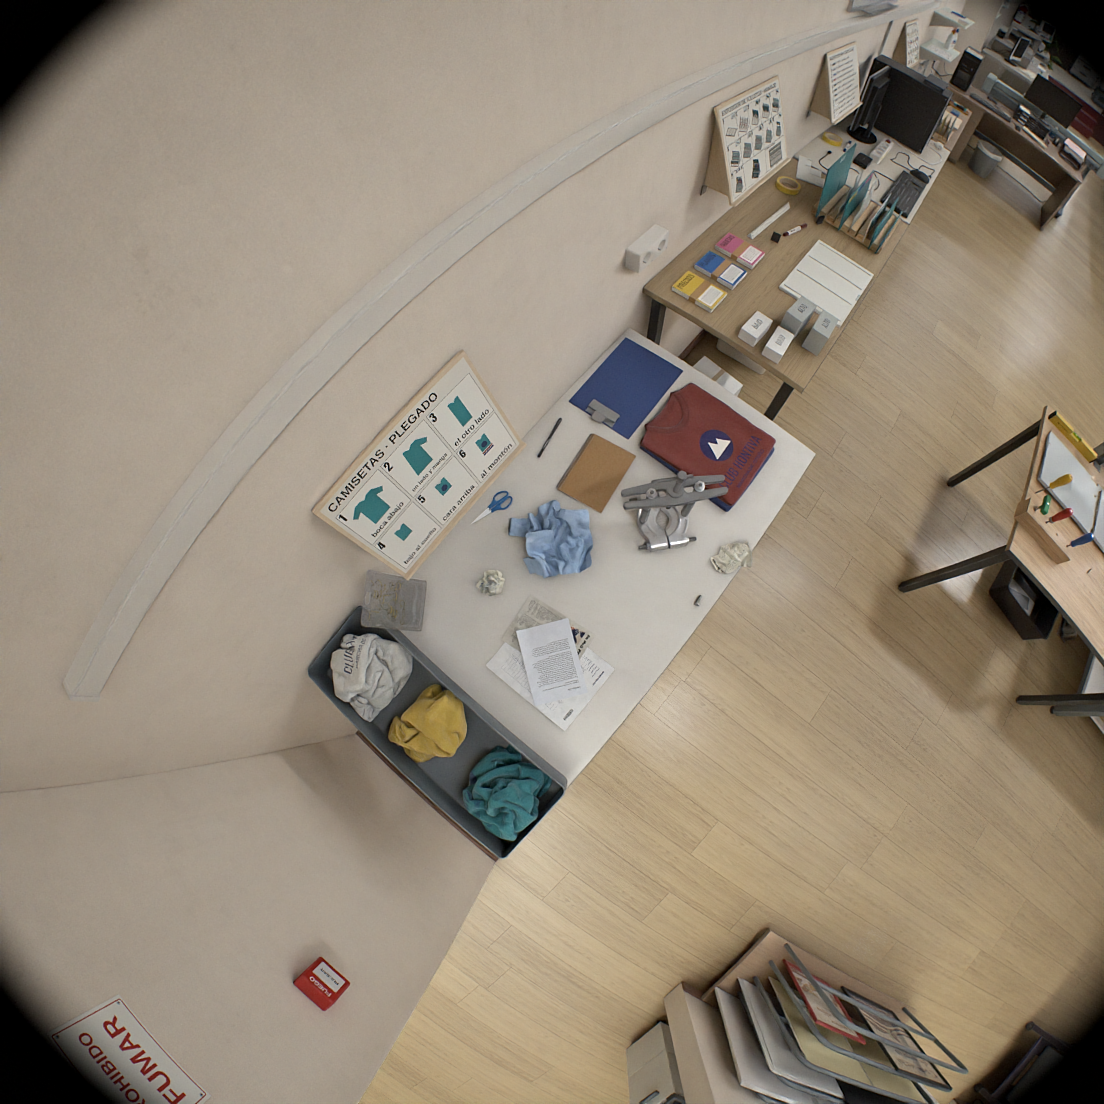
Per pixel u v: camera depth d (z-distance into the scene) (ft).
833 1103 2.947
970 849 5.352
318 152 1.361
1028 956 4.476
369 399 2.657
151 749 2.582
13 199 0.576
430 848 5.002
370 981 2.543
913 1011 4.410
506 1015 5.275
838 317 4.387
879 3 3.193
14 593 1.234
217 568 2.381
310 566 3.186
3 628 1.224
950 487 6.888
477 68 1.535
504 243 2.634
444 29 1.261
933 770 5.797
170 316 1.340
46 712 1.600
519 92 1.806
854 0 2.825
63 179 0.677
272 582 2.910
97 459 1.385
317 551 3.154
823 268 4.572
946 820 5.553
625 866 5.858
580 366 4.777
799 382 4.248
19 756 1.474
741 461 4.482
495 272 2.771
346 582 3.744
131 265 1.077
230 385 1.791
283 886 2.847
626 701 4.114
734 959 5.338
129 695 2.176
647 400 4.806
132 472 1.576
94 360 1.160
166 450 1.681
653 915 5.635
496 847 3.640
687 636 4.220
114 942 1.346
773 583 6.712
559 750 4.041
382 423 2.903
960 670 6.139
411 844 4.799
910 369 7.492
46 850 1.408
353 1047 1.868
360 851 4.014
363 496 3.037
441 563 4.519
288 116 1.149
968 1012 4.366
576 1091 4.778
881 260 4.649
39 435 1.094
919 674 6.197
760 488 4.518
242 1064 1.268
